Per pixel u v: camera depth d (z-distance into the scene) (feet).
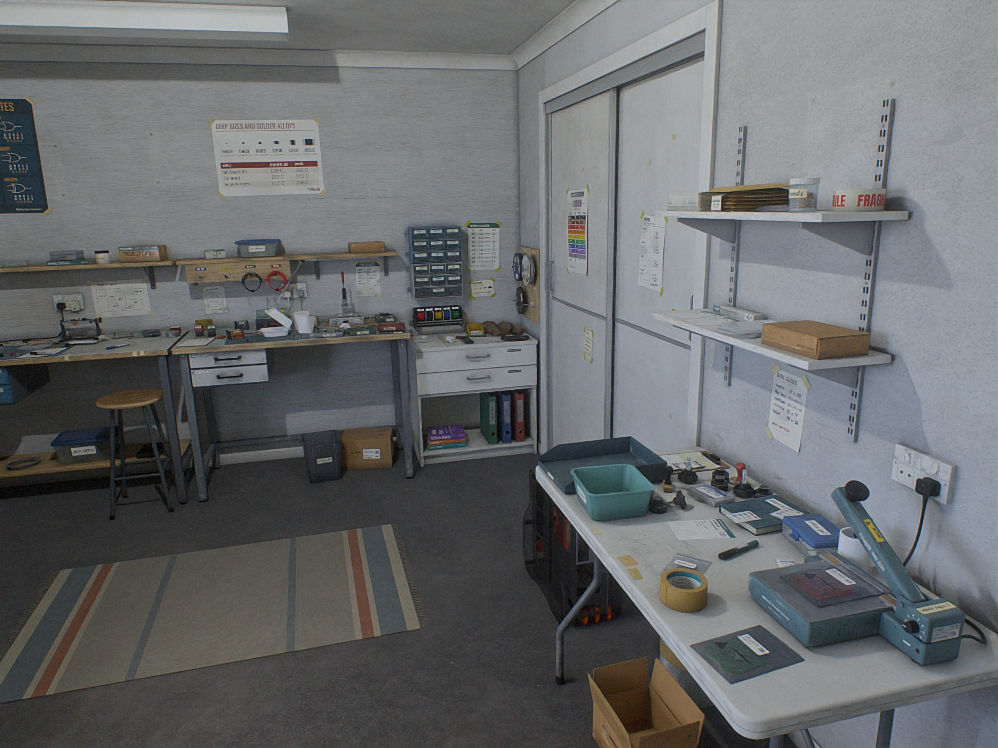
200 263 12.621
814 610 4.324
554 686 7.524
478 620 8.749
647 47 8.366
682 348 8.659
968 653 4.186
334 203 13.621
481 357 13.481
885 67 4.995
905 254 4.962
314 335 12.526
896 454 5.127
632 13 8.799
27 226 12.436
